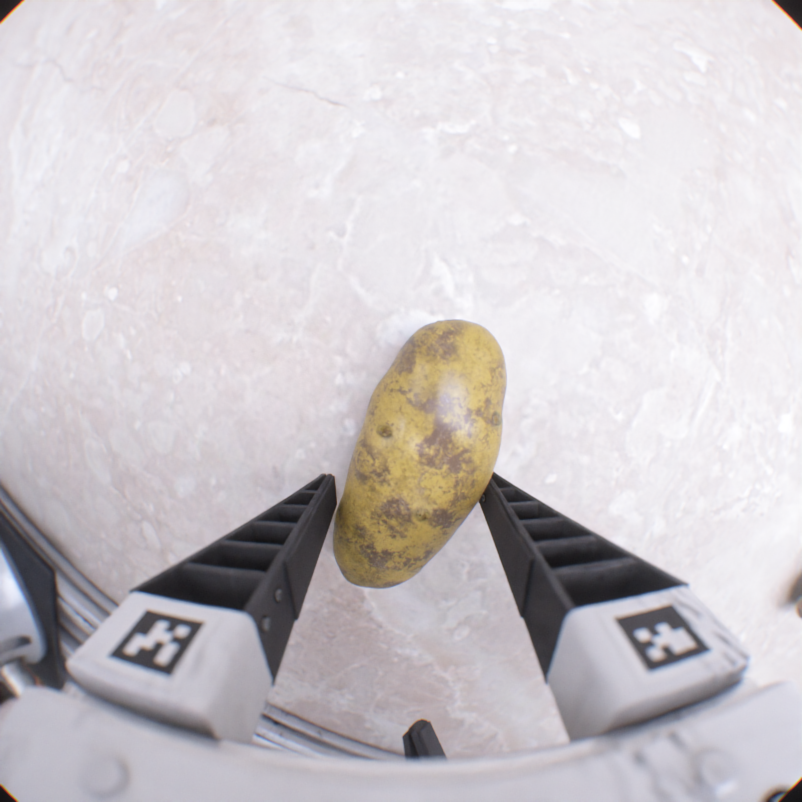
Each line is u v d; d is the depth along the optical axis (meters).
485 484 0.114
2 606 0.129
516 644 0.150
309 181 0.128
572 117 0.115
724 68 0.098
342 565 0.120
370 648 0.155
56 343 0.147
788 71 0.087
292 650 0.160
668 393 0.128
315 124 0.124
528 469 0.137
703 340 0.124
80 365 0.148
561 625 0.057
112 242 0.137
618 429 0.132
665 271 0.121
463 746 0.164
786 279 0.114
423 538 0.108
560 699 0.051
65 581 0.155
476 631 0.150
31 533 0.163
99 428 0.151
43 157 0.133
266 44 0.118
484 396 0.106
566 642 0.053
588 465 0.135
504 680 0.153
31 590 0.146
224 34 0.118
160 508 0.154
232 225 0.133
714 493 0.132
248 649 0.053
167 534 0.156
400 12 0.112
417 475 0.105
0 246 0.143
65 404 0.152
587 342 0.129
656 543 0.137
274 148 0.127
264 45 0.118
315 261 0.132
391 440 0.106
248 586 0.069
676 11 0.094
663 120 0.110
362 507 0.111
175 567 0.068
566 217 0.122
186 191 0.132
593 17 0.103
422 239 0.128
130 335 0.143
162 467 0.150
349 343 0.136
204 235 0.134
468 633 0.150
